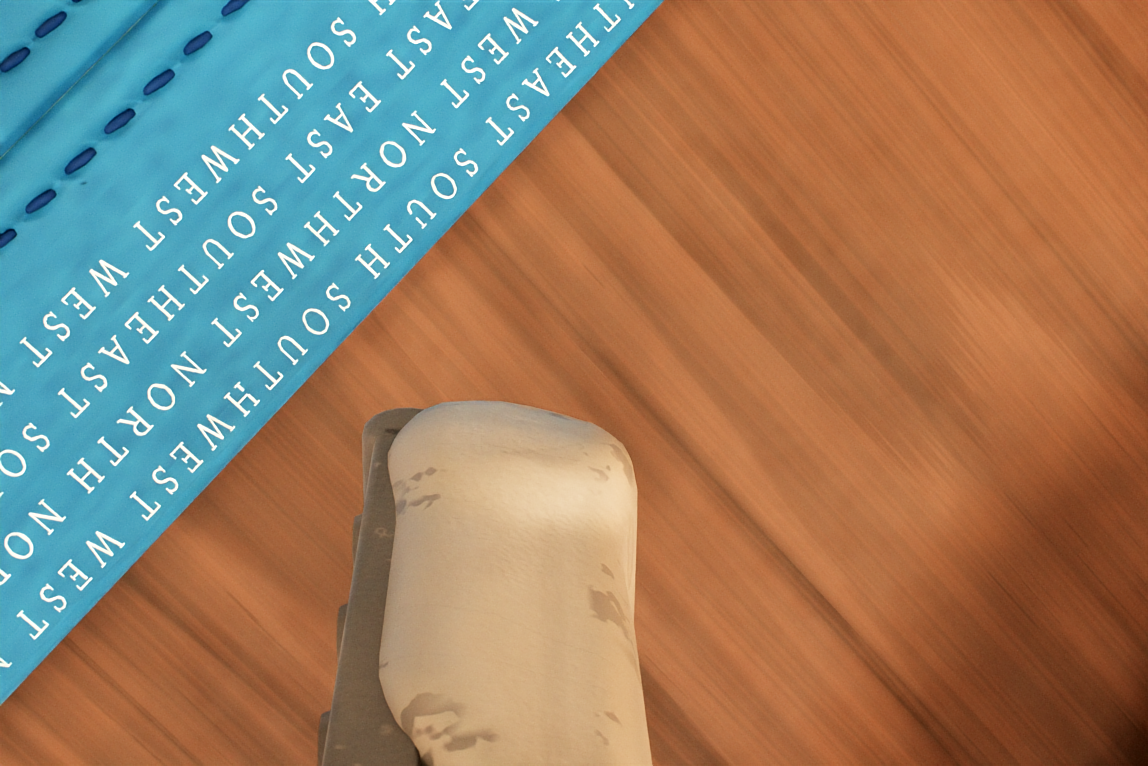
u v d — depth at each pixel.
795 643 0.247
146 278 0.202
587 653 0.080
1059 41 0.253
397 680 0.076
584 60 0.215
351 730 0.074
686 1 0.238
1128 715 0.262
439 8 0.210
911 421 0.250
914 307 0.249
